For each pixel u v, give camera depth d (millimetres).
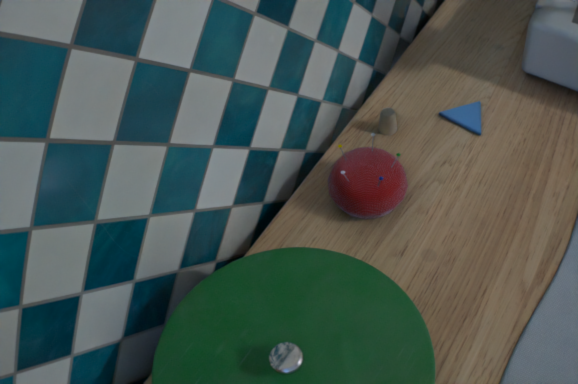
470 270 429
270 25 401
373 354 323
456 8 671
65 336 323
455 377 372
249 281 367
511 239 442
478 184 484
